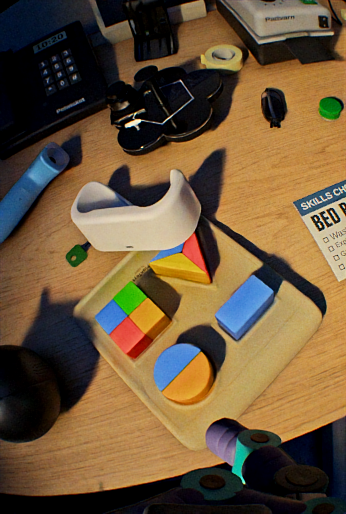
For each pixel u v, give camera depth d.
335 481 0.663
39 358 0.316
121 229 0.351
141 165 0.451
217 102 0.473
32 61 0.511
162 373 0.309
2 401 0.267
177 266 0.351
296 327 0.324
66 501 0.395
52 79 0.497
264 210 0.397
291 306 0.333
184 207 0.341
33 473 0.324
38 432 0.287
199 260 0.348
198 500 0.069
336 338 0.331
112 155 0.466
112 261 0.405
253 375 0.315
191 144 0.450
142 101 0.459
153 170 0.444
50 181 0.469
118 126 0.463
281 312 0.333
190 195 0.352
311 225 0.378
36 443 0.338
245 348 0.327
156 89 0.422
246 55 0.506
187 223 0.349
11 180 0.485
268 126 0.442
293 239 0.378
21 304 0.405
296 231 0.381
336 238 0.367
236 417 0.314
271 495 0.071
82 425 0.340
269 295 0.317
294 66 0.481
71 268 0.411
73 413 0.346
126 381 0.339
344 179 0.395
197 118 0.406
